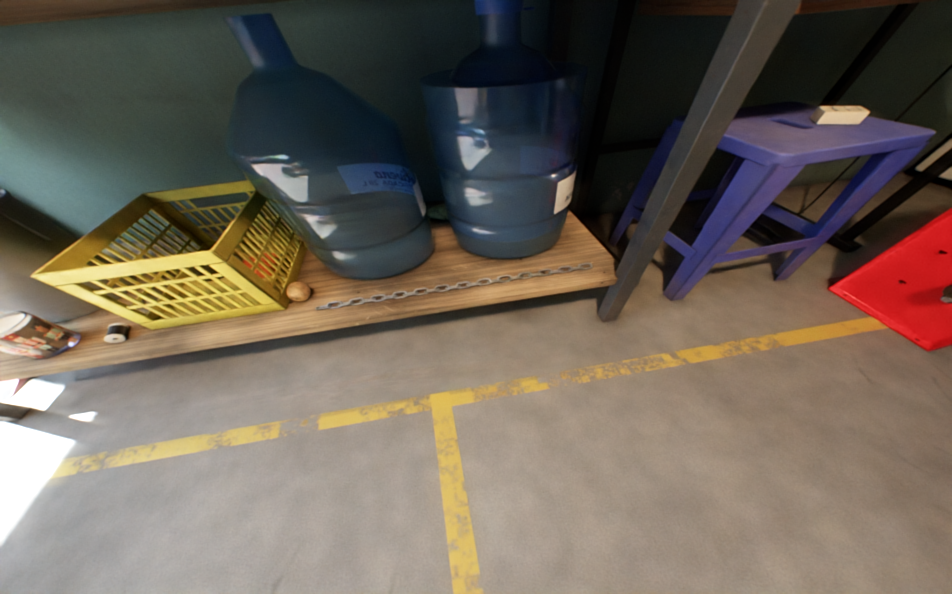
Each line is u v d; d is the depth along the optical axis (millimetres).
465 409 624
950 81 917
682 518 473
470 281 659
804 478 500
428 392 658
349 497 524
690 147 376
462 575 442
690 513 477
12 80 577
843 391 600
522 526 479
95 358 571
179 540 496
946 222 595
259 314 628
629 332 738
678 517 475
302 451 585
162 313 581
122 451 608
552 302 827
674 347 699
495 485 523
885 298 711
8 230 533
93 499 549
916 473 495
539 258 701
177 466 581
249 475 560
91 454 608
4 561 491
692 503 486
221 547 485
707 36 710
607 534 465
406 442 585
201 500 536
